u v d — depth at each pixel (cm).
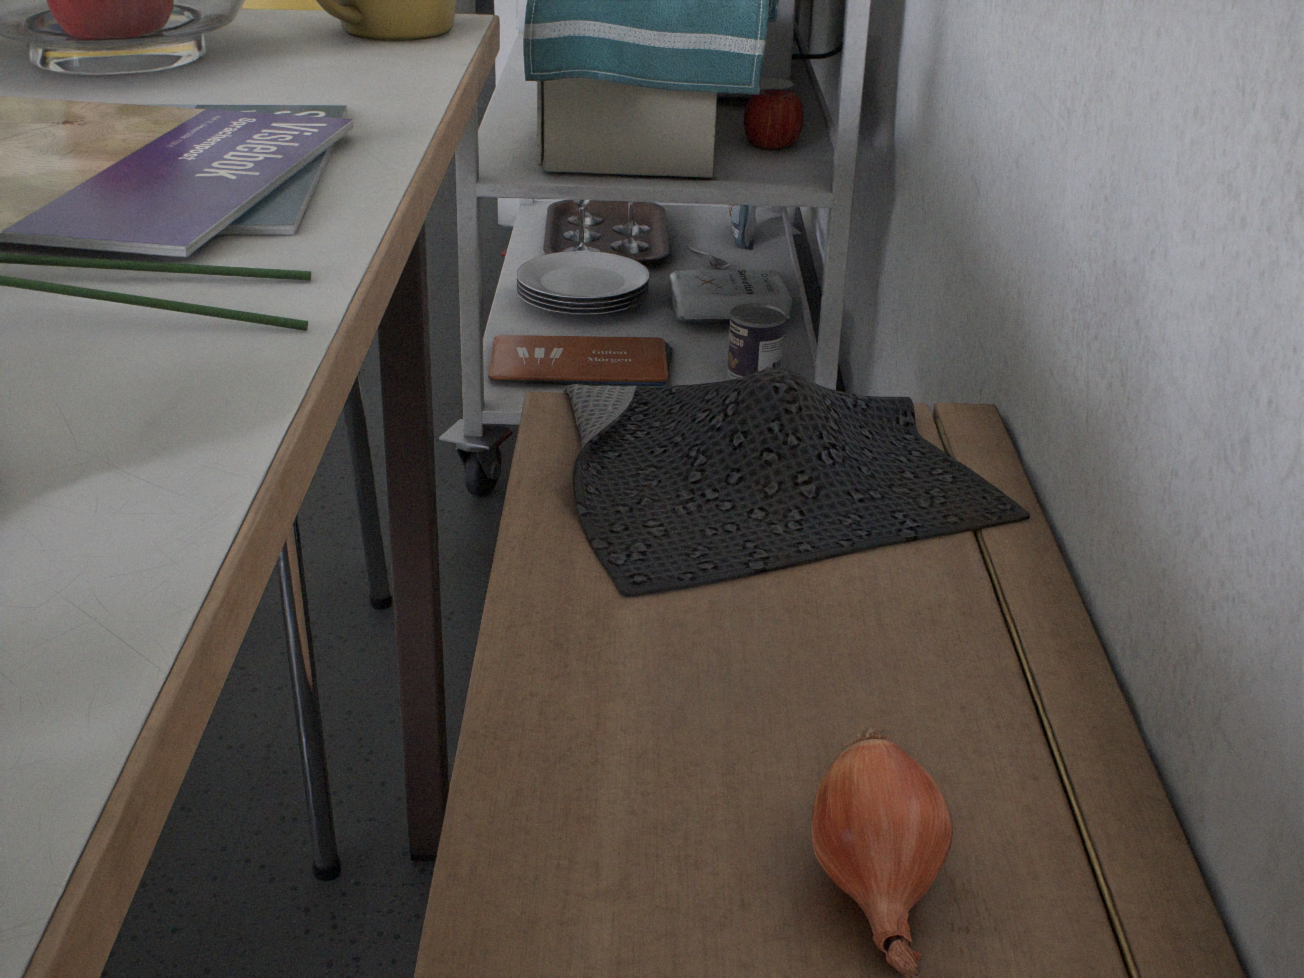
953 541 102.3
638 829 76.1
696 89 165.7
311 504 198.3
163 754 37.3
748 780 79.7
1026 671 89.3
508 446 214.7
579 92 177.8
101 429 50.8
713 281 224.2
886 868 68.2
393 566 125.1
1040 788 79.8
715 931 70.0
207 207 68.3
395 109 87.9
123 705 37.5
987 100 130.8
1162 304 84.8
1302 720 65.2
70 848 32.9
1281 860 66.8
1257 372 71.2
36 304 60.3
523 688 86.2
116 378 54.4
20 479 47.5
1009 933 70.4
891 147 182.8
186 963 128.0
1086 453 98.8
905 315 169.8
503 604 93.8
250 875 137.6
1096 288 97.5
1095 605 95.8
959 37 143.5
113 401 52.7
